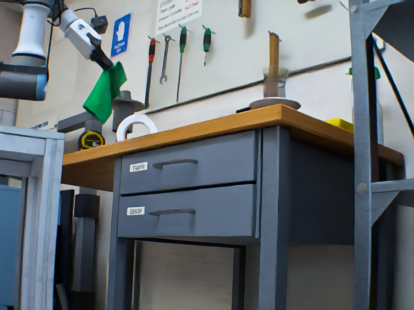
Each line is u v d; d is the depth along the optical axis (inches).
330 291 57.35
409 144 53.56
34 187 53.93
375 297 35.80
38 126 106.61
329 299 57.23
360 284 35.81
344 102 60.51
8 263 82.41
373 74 39.23
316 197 45.35
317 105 63.29
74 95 108.33
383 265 50.38
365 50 38.90
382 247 50.86
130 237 50.54
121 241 52.83
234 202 41.24
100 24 61.20
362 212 36.81
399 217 52.96
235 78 73.45
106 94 60.08
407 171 53.22
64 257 87.61
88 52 60.76
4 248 82.29
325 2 64.08
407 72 55.01
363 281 35.68
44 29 49.29
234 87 73.36
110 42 101.46
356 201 37.34
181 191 46.02
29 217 53.13
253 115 40.73
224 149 43.05
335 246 58.04
